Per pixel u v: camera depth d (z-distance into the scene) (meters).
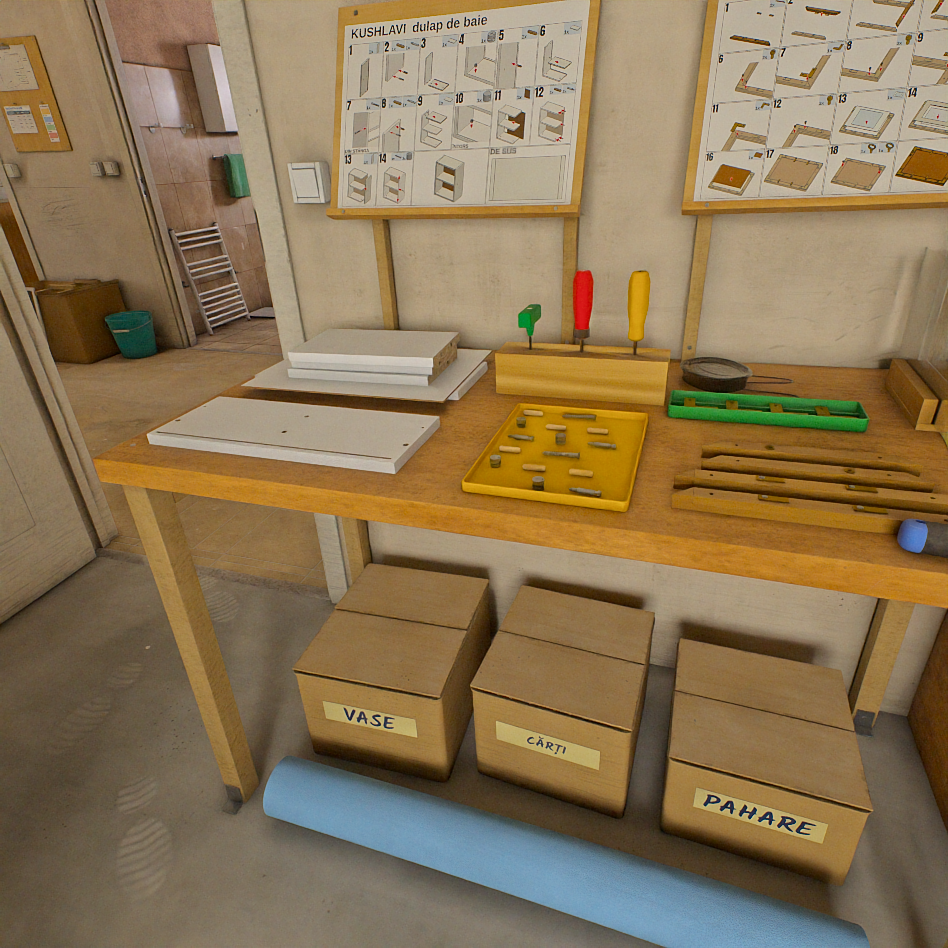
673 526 0.674
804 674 1.227
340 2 1.103
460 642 1.282
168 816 1.249
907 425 0.876
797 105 0.889
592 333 1.221
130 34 3.901
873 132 0.865
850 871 1.107
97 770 1.351
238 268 4.964
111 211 3.979
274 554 2.038
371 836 1.118
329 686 1.236
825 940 0.924
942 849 1.137
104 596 1.883
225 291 4.854
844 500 0.690
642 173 1.072
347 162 1.107
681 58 0.986
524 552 1.515
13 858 1.195
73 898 1.125
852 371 1.078
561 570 1.504
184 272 4.453
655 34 0.983
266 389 1.128
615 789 1.161
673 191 1.069
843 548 0.627
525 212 1.005
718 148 0.924
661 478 0.771
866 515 0.646
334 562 1.724
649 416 0.944
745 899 0.975
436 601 1.399
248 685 1.540
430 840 1.086
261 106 1.220
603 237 1.137
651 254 1.124
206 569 1.974
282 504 0.817
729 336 1.145
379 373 1.072
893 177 0.862
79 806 1.279
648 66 1.004
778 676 1.225
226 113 4.455
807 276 1.064
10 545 1.781
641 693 1.249
